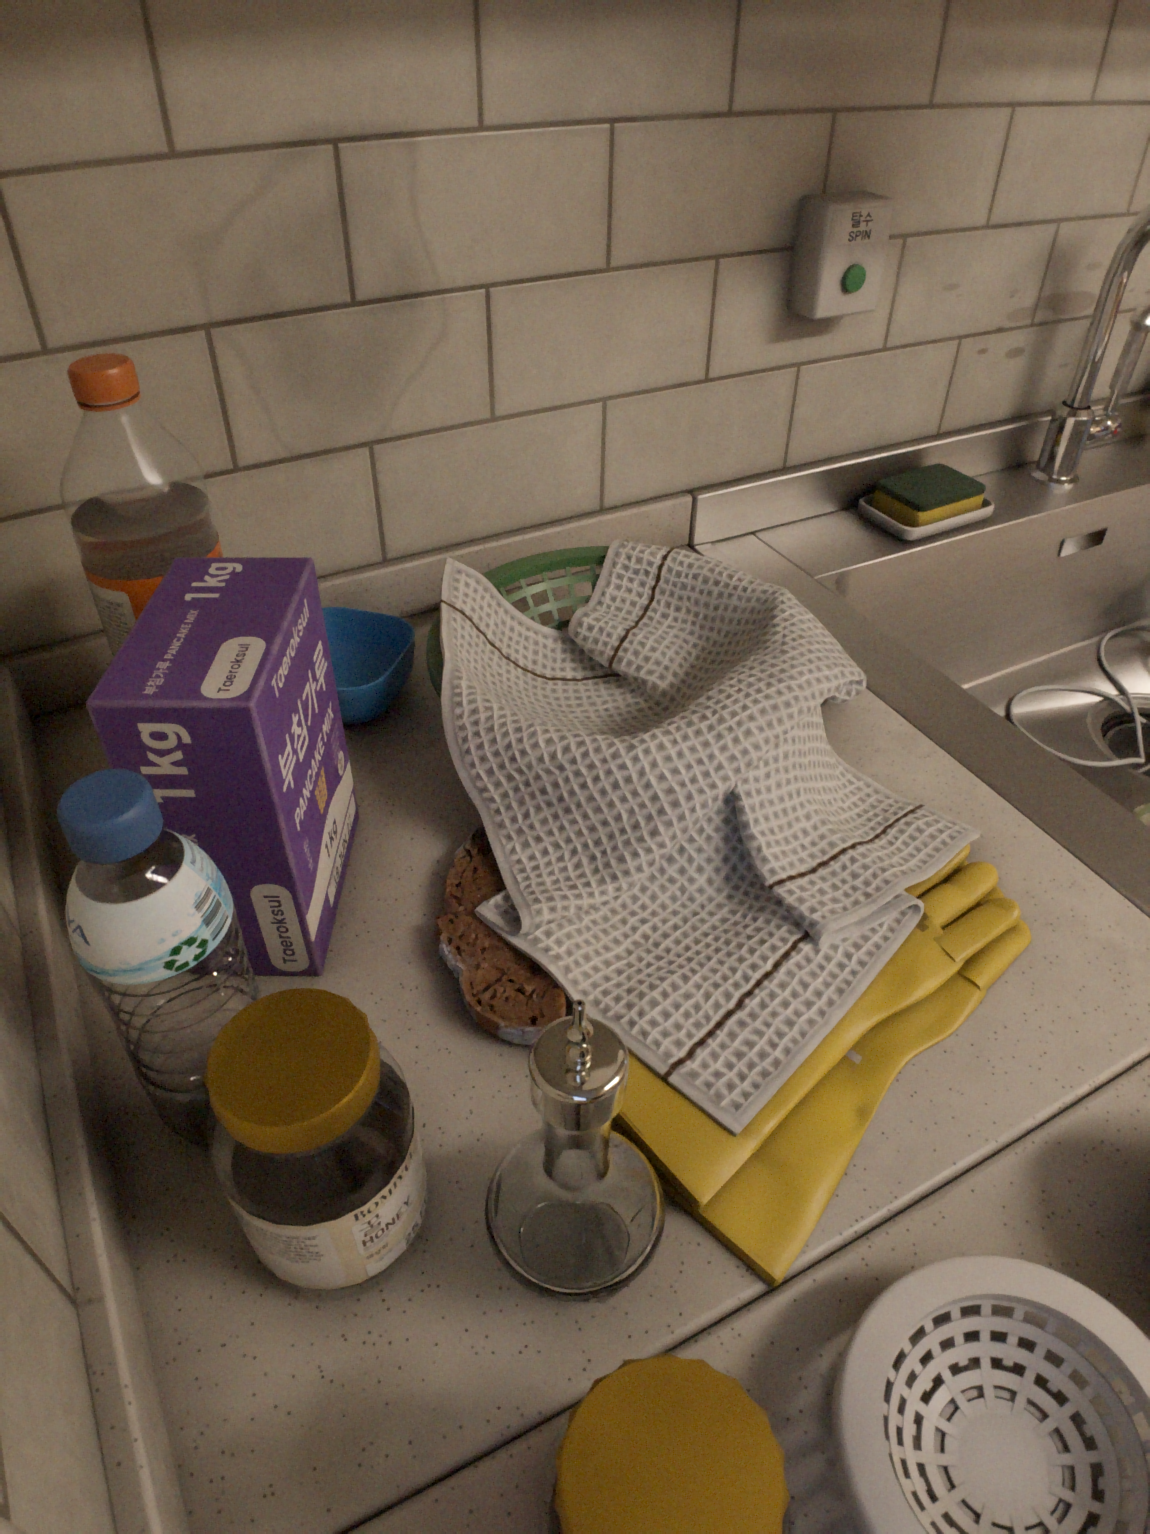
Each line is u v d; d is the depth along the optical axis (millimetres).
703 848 595
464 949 544
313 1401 387
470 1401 388
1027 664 1135
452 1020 527
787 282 820
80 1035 497
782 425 909
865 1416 354
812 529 963
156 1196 451
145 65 534
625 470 856
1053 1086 498
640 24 644
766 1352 403
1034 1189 456
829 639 666
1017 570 1031
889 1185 459
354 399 707
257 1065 356
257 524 728
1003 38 774
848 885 569
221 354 646
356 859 617
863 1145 474
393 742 704
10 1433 256
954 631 1036
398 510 776
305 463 718
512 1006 518
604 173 694
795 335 856
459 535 816
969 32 757
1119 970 554
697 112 698
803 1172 457
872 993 526
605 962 547
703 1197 440
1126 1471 367
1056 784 680
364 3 565
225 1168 403
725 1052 494
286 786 476
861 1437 349
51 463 635
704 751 574
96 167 552
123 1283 396
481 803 601
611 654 732
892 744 707
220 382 657
